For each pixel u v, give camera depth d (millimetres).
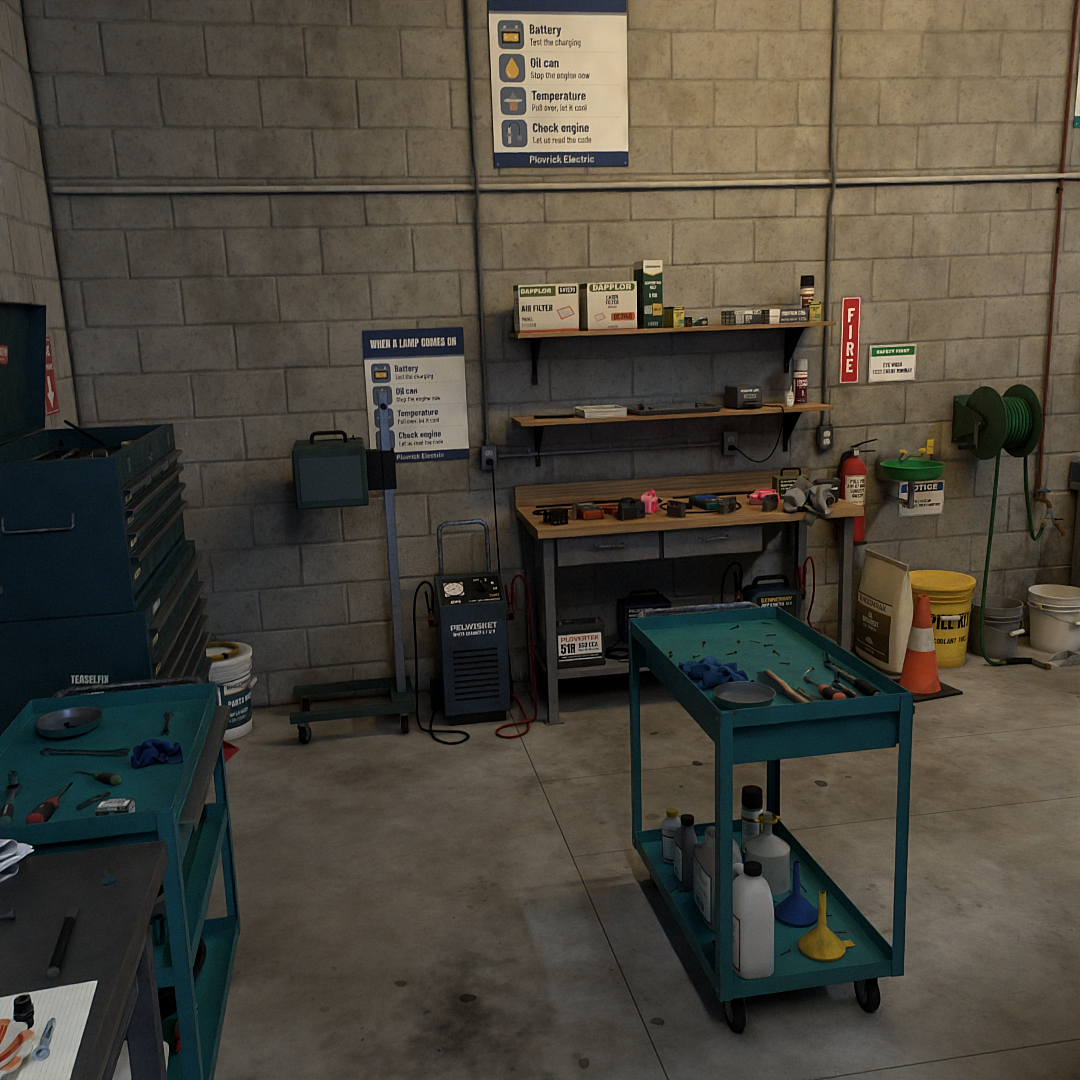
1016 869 3405
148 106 4450
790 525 5364
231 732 4673
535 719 4783
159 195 4525
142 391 4670
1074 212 5300
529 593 5097
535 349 4893
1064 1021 2695
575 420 4762
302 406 4807
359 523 4961
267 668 5020
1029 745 4340
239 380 4734
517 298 4665
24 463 2894
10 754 2503
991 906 3203
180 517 3931
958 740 4408
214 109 4497
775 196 5009
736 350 5129
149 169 4499
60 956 1564
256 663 5006
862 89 4983
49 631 2983
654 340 5043
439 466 4976
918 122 5063
